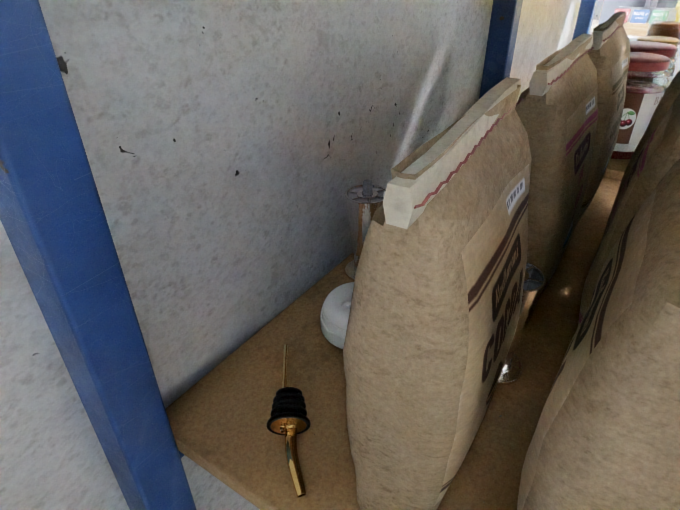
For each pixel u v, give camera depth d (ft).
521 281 0.903
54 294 0.769
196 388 1.239
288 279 1.546
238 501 1.696
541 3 3.080
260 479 1.023
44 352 0.911
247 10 1.080
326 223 1.642
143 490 1.061
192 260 1.165
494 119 0.762
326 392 1.223
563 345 1.357
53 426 0.975
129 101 0.906
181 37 0.959
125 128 0.915
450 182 0.616
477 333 0.664
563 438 0.610
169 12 0.921
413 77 1.869
